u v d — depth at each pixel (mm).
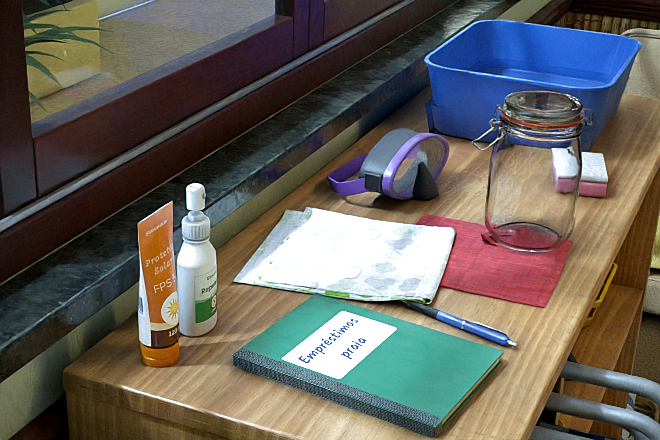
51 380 1048
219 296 1152
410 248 1262
